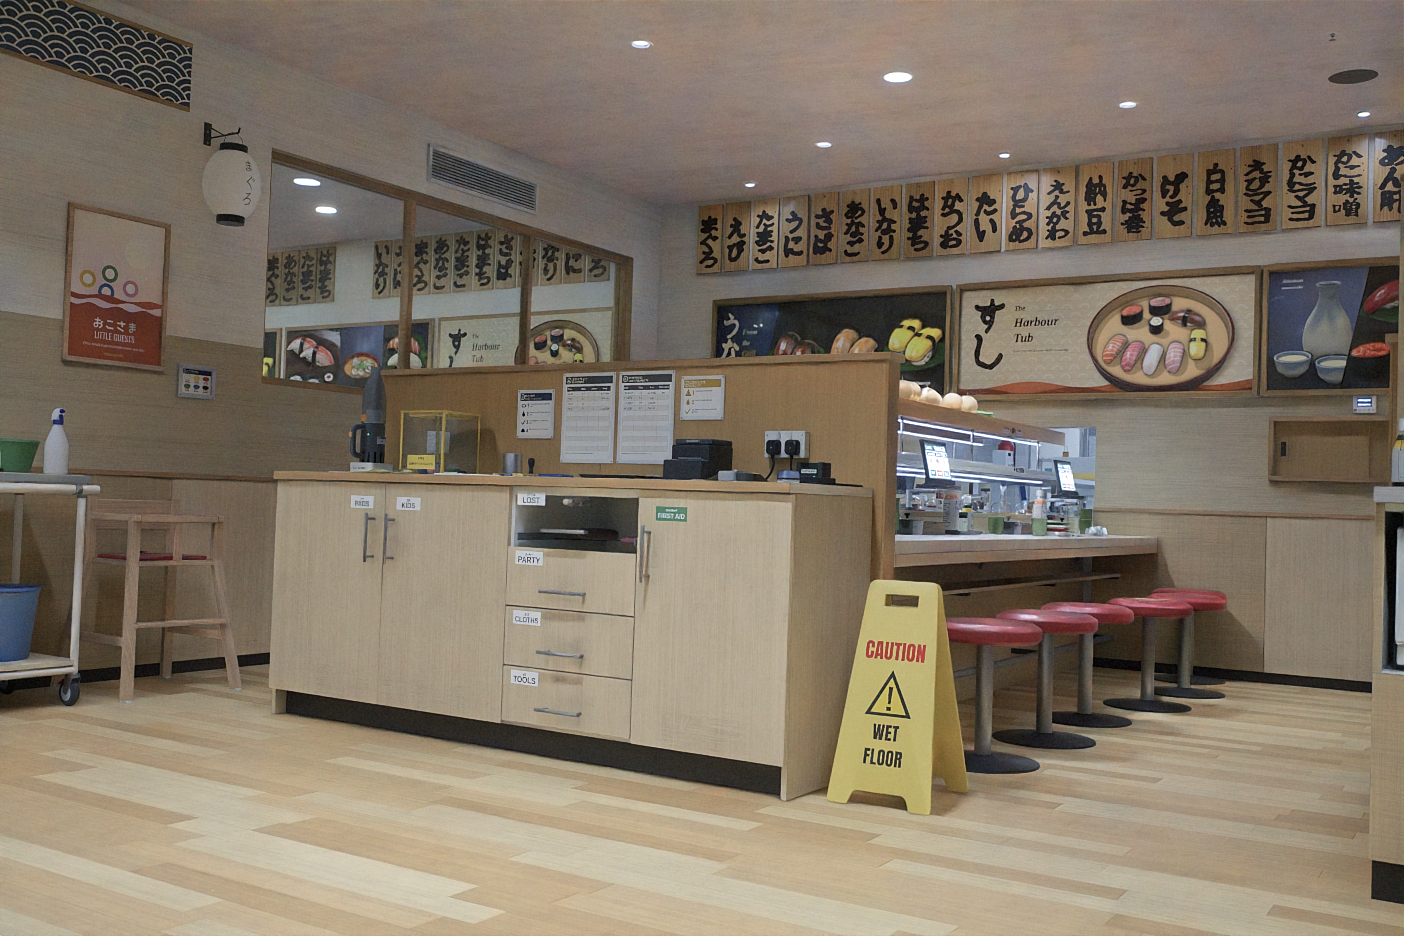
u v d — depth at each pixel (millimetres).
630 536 4542
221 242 5877
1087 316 7249
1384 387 6455
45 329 5189
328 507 4611
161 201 5618
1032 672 6479
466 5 5347
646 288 8685
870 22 5382
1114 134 6834
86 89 5322
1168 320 7017
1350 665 6477
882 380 4077
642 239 8639
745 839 3198
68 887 2636
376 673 4452
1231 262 6872
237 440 5964
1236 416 6826
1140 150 7114
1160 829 3448
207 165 5627
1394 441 3317
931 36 5516
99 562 5152
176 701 4960
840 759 3659
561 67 6074
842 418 4144
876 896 2763
